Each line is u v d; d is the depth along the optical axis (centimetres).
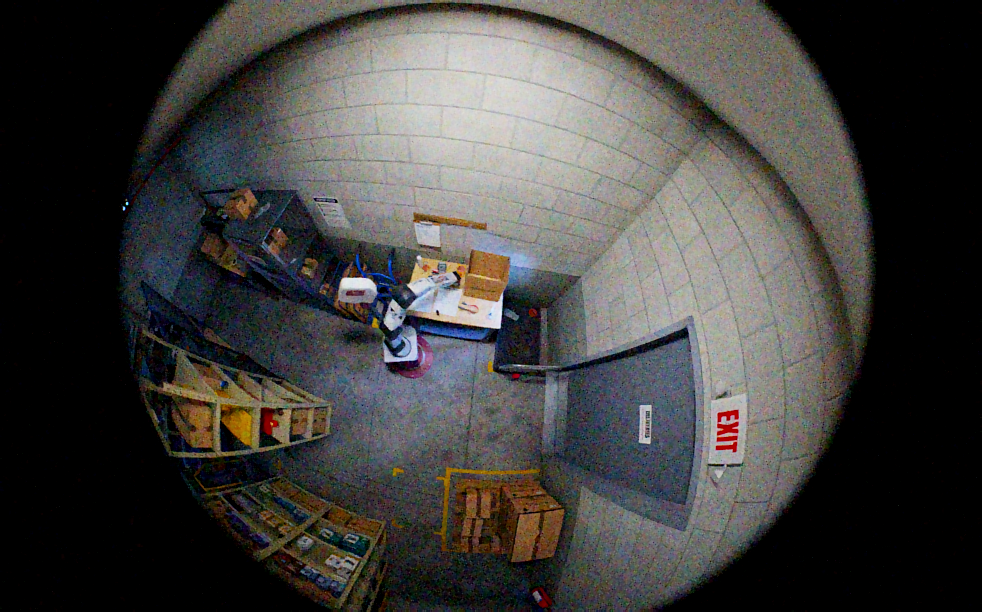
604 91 75.2
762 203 42.9
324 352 219.2
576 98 81.9
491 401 236.3
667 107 70.7
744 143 46.2
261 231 107.7
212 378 50.7
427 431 202.9
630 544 37.3
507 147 112.4
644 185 118.7
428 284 145.5
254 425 61.3
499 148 113.4
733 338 55.0
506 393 244.3
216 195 115.4
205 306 153.8
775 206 35.6
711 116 62.0
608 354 151.7
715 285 71.9
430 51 64.9
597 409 164.4
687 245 94.1
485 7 46.4
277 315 219.5
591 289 201.5
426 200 152.1
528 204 149.1
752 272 50.0
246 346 175.1
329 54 53.2
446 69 73.9
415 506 142.6
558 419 227.7
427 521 132.2
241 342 173.5
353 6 25.2
